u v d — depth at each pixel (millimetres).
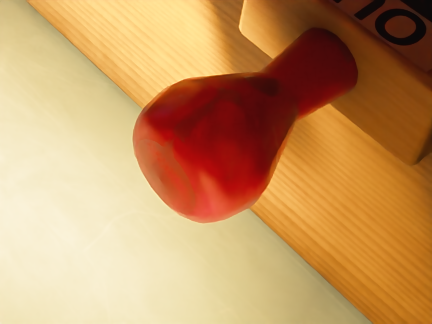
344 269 274
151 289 293
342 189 253
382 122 197
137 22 298
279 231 294
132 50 311
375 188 241
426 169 221
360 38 189
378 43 186
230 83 184
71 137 329
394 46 185
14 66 349
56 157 324
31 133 331
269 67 194
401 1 191
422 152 194
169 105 181
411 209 233
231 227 304
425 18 188
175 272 296
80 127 331
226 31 259
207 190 177
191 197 181
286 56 194
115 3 303
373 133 201
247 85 184
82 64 348
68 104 337
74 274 298
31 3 358
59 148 326
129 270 297
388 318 268
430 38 185
